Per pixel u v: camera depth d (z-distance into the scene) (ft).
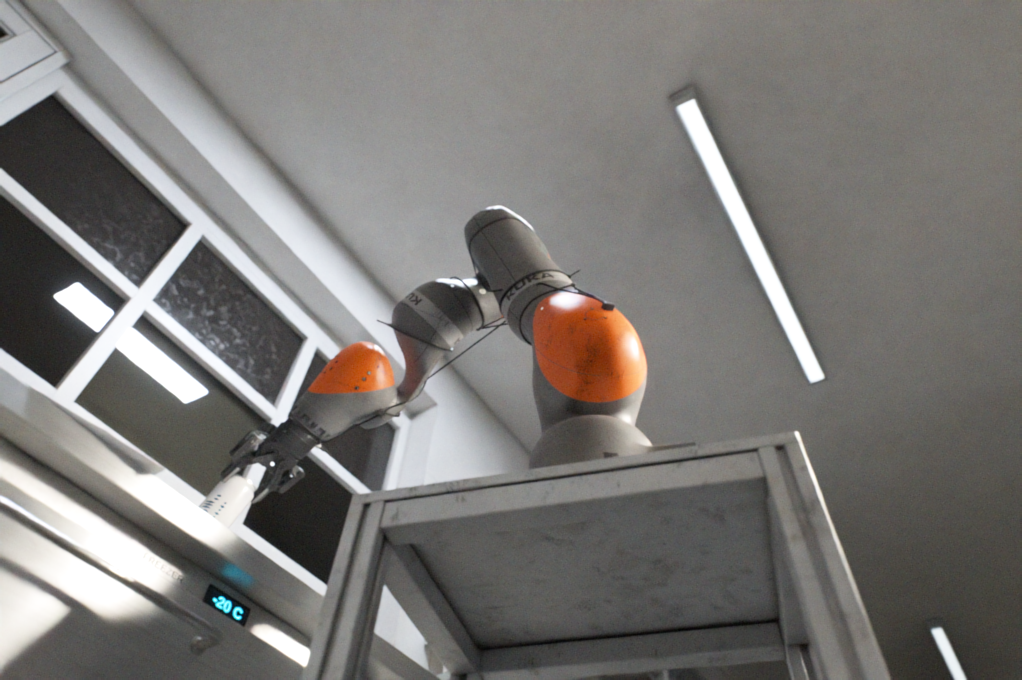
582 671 3.185
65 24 6.956
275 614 3.244
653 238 9.412
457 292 4.622
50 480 2.607
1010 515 12.835
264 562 3.135
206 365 7.265
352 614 2.279
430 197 9.135
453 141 8.639
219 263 8.114
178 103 7.784
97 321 11.892
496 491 2.539
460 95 8.276
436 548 2.826
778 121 8.348
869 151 8.546
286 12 7.755
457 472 9.829
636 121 8.405
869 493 12.576
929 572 14.046
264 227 8.353
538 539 2.764
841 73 7.974
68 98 7.038
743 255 9.533
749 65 7.952
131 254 7.051
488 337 10.588
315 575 12.633
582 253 9.597
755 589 2.935
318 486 14.489
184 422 6.819
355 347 4.581
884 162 8.628
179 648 2.630
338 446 8.653
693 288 9.901
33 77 6.606
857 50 7.812
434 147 8.697
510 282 4.287
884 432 11.588
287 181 9.047
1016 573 13.969
